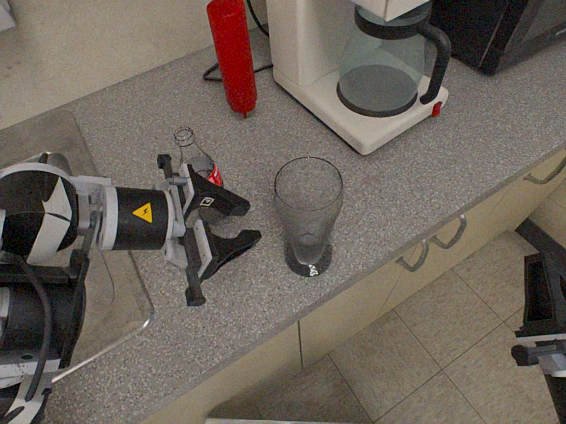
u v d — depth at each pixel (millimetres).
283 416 1195
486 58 664
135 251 533
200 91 726
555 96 652
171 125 677
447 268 1239
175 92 729
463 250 1138
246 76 571
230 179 596
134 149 649
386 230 525
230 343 452
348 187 571
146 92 735
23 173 268
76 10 633
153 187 355
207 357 445
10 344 264
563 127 610
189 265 313
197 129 666
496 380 1211
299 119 663
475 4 634
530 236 1452
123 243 299
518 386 1197
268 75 739
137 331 466
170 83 746
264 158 617
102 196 304
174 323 471
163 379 434
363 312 970
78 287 293
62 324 282
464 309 1346
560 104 640
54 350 300
